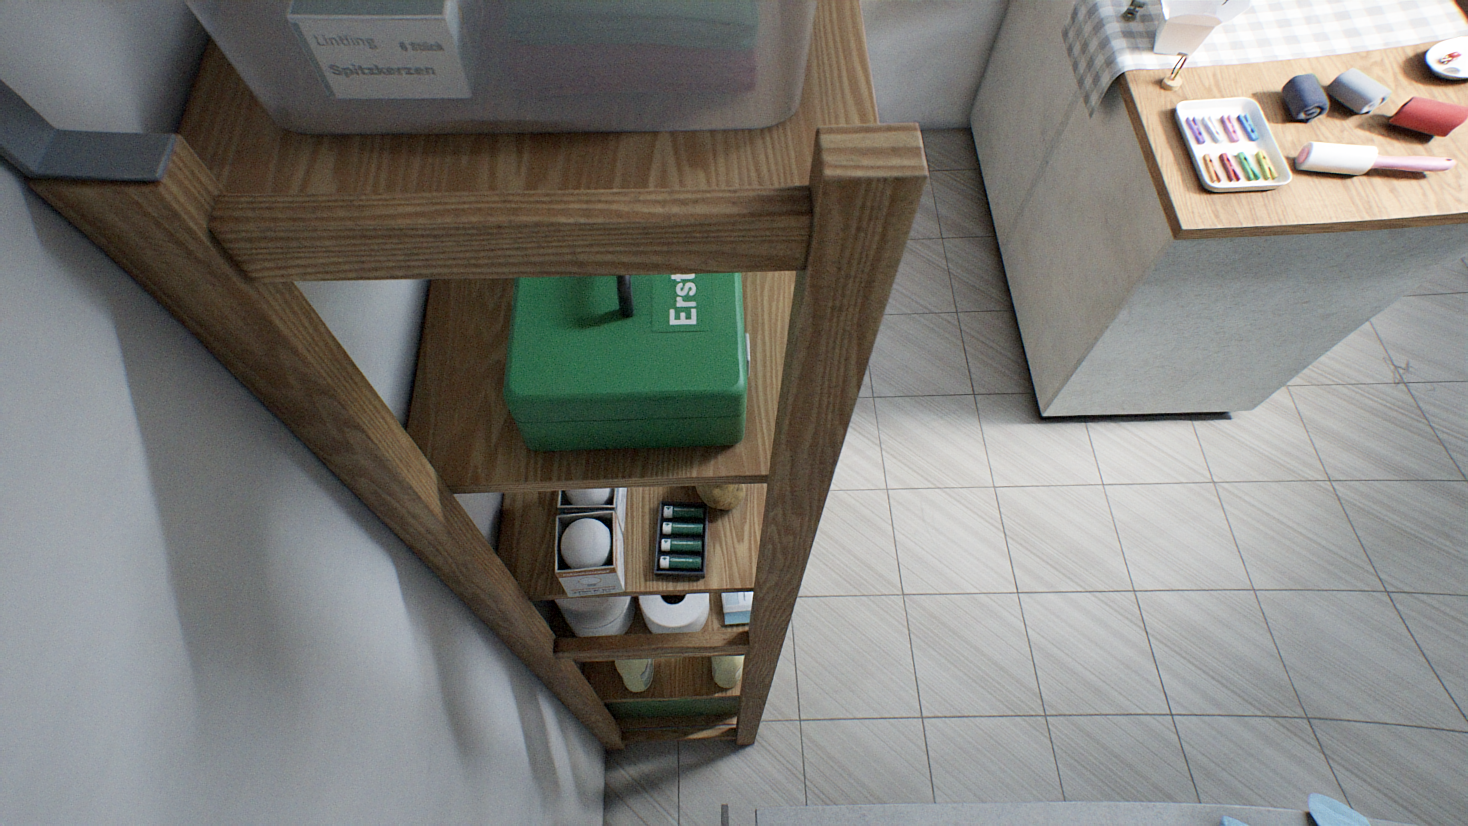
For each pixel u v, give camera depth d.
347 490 0.621
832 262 0.400
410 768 0.740
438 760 0.814
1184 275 1.848
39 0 0.369
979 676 2.133
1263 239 1.750
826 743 2.057
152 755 0.413
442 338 0.776
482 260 0.400
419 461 0.635
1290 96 1.801
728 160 0.424
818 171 0.361
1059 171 2.272
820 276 0.409
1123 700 2.108
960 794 2.006
